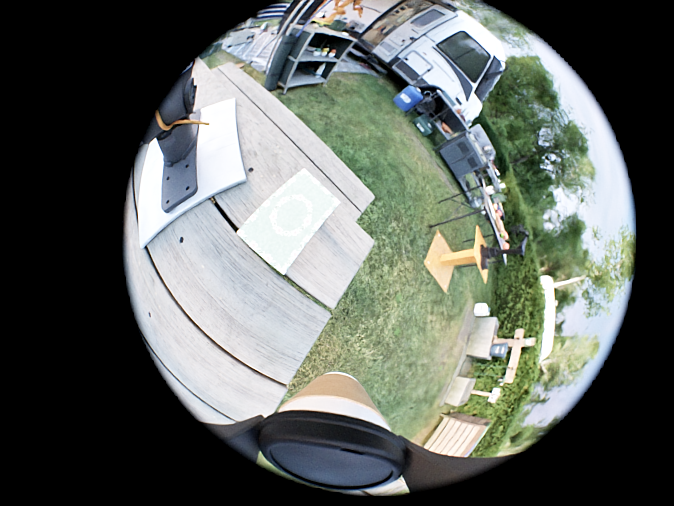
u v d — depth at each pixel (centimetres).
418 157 202.9
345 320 92.9
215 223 12.6
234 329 11.5
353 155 127.6
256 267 15.5
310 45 63.2
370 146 144.2
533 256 252.6
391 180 151.6
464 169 243.8
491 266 335.7
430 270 157.7
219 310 10.9
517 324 196.6
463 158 226.8
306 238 14.9
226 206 13.9
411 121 230.1
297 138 52.0
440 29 79.2
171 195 6.4
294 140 51.0
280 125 47.3
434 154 247.3
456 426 90.7
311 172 54.0
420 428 98.6
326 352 78.9
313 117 107.5
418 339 128.6
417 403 108.5
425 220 173.4
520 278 253.6
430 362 133.2
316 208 16.2
